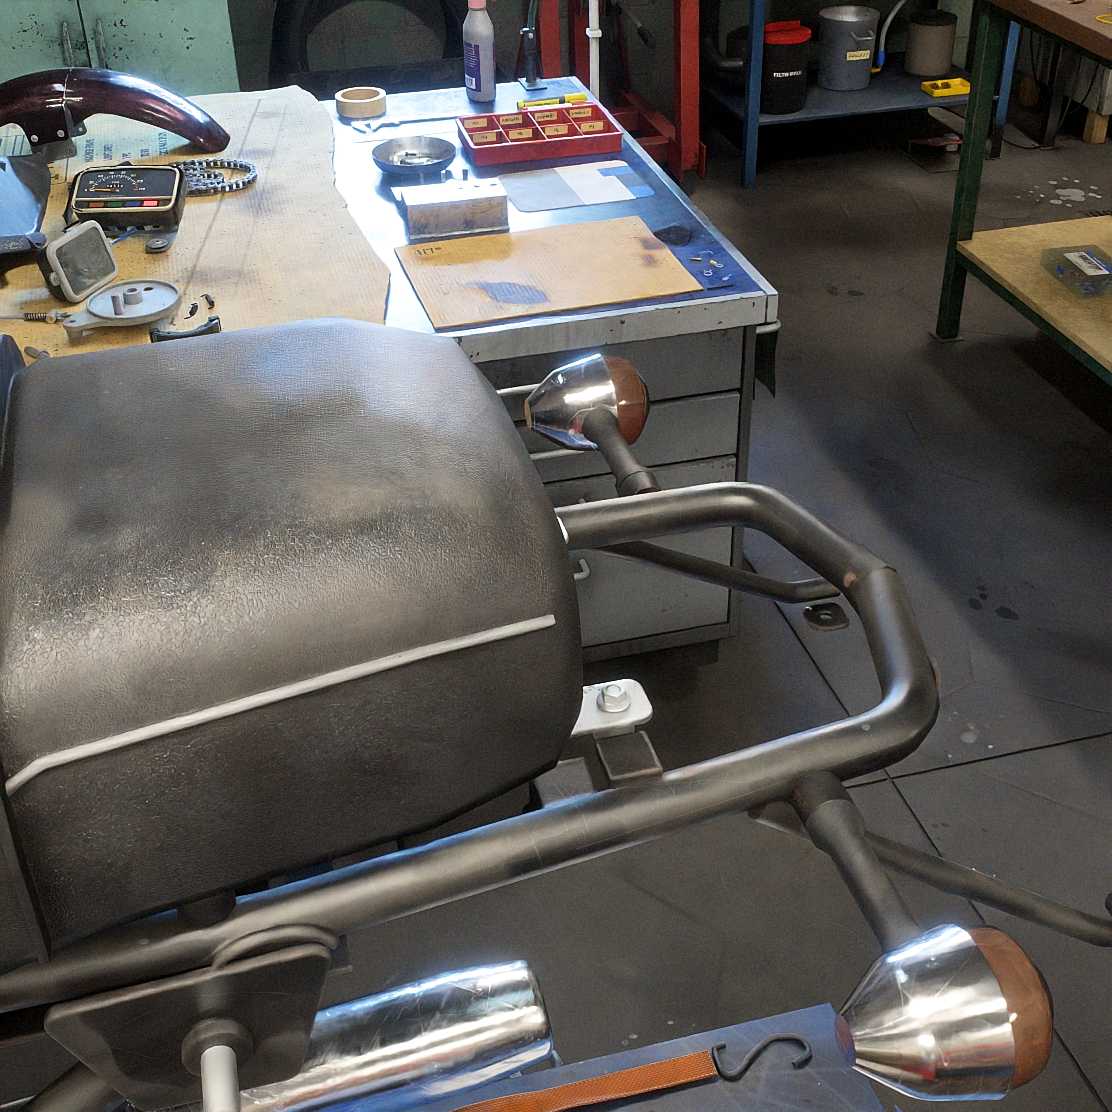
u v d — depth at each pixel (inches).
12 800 16.55
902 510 115.43
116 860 17.46
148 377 20.89
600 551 27.60
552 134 103.95
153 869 17.74
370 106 109.66
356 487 18.15
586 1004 76.73
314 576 17.40
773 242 160.63
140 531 17.67
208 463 18.76
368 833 18.75
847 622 30.53
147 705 16.85
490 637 18.11
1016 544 111.18
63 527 17.82
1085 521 113.59
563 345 80.68
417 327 79.75
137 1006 18.90
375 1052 38.82
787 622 103.95
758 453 123.17
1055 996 76.53
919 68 182.58
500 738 18.98
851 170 178.71
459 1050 39.11
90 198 89.02
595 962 79.01
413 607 17.62
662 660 98.72
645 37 155.33
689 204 93.95
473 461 19.11
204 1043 19.26
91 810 16.98
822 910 81.69
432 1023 39.23
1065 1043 74.12
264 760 17.54
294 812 18.11
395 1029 39.12
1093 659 99.55
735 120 194.83
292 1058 20.24
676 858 85.17
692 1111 48.20
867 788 89.65
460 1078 39.33
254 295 82.54
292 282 83.92
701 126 193.56
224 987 19.12
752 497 26.61
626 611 92.97
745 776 20.77
